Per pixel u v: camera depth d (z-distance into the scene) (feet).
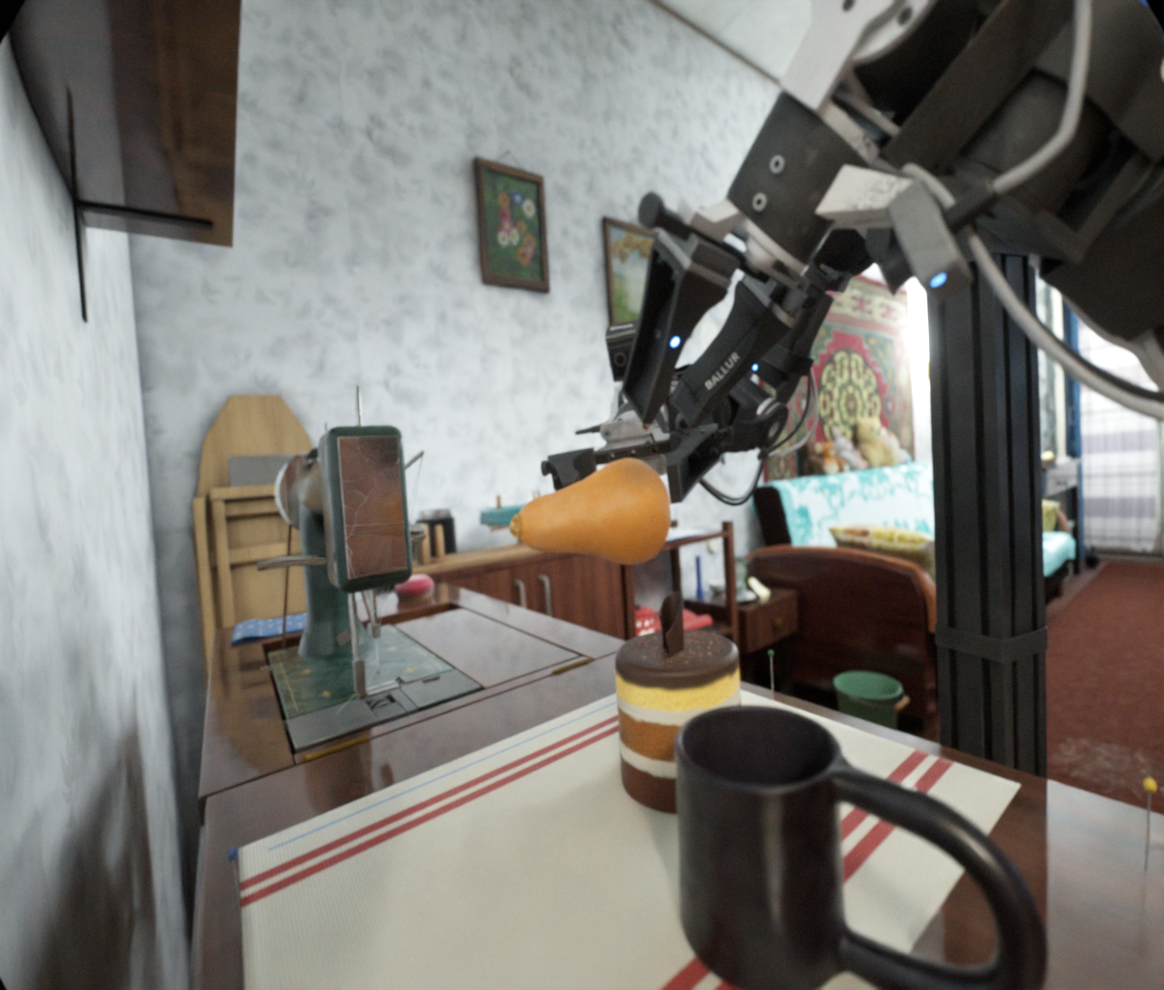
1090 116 0.680
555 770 1.246
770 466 9.118
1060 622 9.873
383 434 1.642
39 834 1.372
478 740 1.431
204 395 4.357
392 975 0.745
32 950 1.211
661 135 7.607
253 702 1.850
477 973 0.737
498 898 0.871
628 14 7.230
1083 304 0.824
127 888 2.252
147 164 2.178
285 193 4.716
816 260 1.959
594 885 0.881
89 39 1.558
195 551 4.105
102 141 2.009
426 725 1.551
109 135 1.983
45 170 1.943
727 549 6.668
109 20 1.508
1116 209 0.717
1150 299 0.764
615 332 1.654
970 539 1.489
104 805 2.037
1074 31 0.650
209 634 4.031
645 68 7.421
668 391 0.992
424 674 1.967
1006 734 1.435
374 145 5.186
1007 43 0.680
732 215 0.817
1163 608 10.014
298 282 4.782
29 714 1.397
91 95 1.778
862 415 11.171
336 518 1.568
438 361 5.589
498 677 1.890
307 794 1.235
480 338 5.882
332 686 1.922
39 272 1.804
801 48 0.746
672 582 7.540
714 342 1.113
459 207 5.730
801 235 0.831
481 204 5.819
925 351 13.324
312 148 4.849
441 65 5.603
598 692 1.678
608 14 7.012
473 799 1.158
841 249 1.880
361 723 1.585
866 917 0.766
